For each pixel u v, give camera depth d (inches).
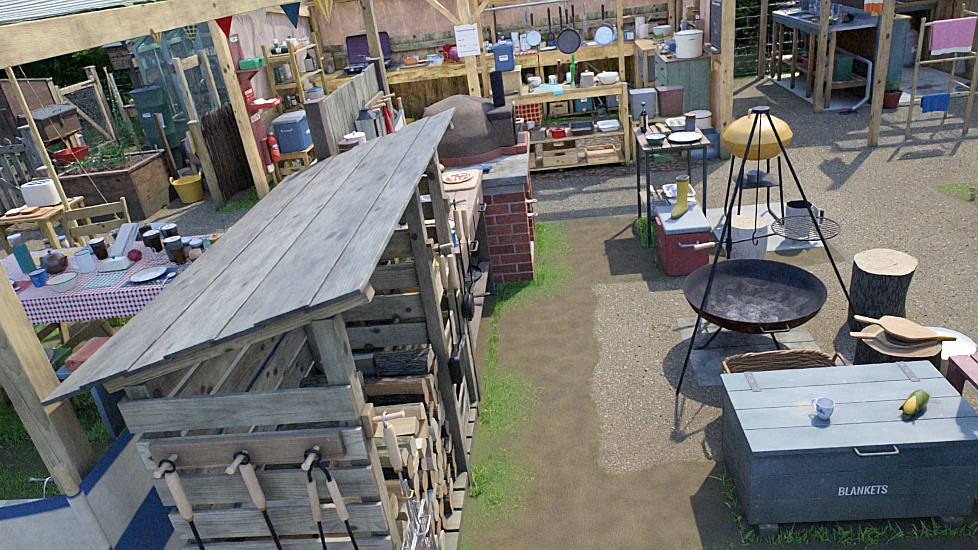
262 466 88.10
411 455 85.65
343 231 69.57
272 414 61.69
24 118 376.93
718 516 105.06
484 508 112.75
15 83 184.94
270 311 56.27
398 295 102.74
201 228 264.69
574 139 279.85
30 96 355.38
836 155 248.51
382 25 359.92
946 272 163.00
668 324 157.61
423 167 82.34
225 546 69.97
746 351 143.64
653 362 144.57
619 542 102.97
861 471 94.77
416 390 95.51
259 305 59.74
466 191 156.02
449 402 110.13
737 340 147.66
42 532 63.71
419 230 96.82
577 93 255.81
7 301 59.00
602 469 117.52
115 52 395.77
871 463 94.02
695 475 113.48
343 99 131.72
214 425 62.71
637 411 130.51
